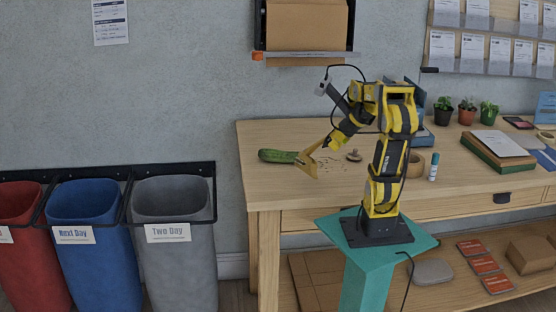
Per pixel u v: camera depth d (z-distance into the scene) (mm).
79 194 1801
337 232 1120
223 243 2124
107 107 1716
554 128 1843
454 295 1836
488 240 2201
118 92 1695
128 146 1812
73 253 1572
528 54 1863
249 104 1812
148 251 1626
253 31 1671
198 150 1873
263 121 1795
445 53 1799
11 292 1628
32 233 1562
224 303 2059
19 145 1717
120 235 1665
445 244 2183
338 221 1164
